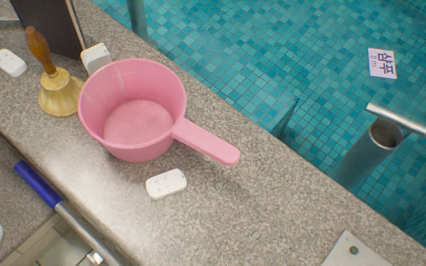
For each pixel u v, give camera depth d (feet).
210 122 2.120
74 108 2.076
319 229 1.863
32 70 2.221
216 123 2.119
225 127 2.110
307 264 1.780
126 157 1.880
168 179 1.902
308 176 1.996
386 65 2.709
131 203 1.872
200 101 2.183
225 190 1.933
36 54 1.767
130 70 1.977
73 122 2.071
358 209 1.924
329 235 1.852
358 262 1.785
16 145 2.000
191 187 1.930
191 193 1.915
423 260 1.820
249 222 1.860
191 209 1.875
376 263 1.787
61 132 2.038
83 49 2.196
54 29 2.074
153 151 1.853
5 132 2.024
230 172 1.982
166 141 1.847
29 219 3.296
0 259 3.143
